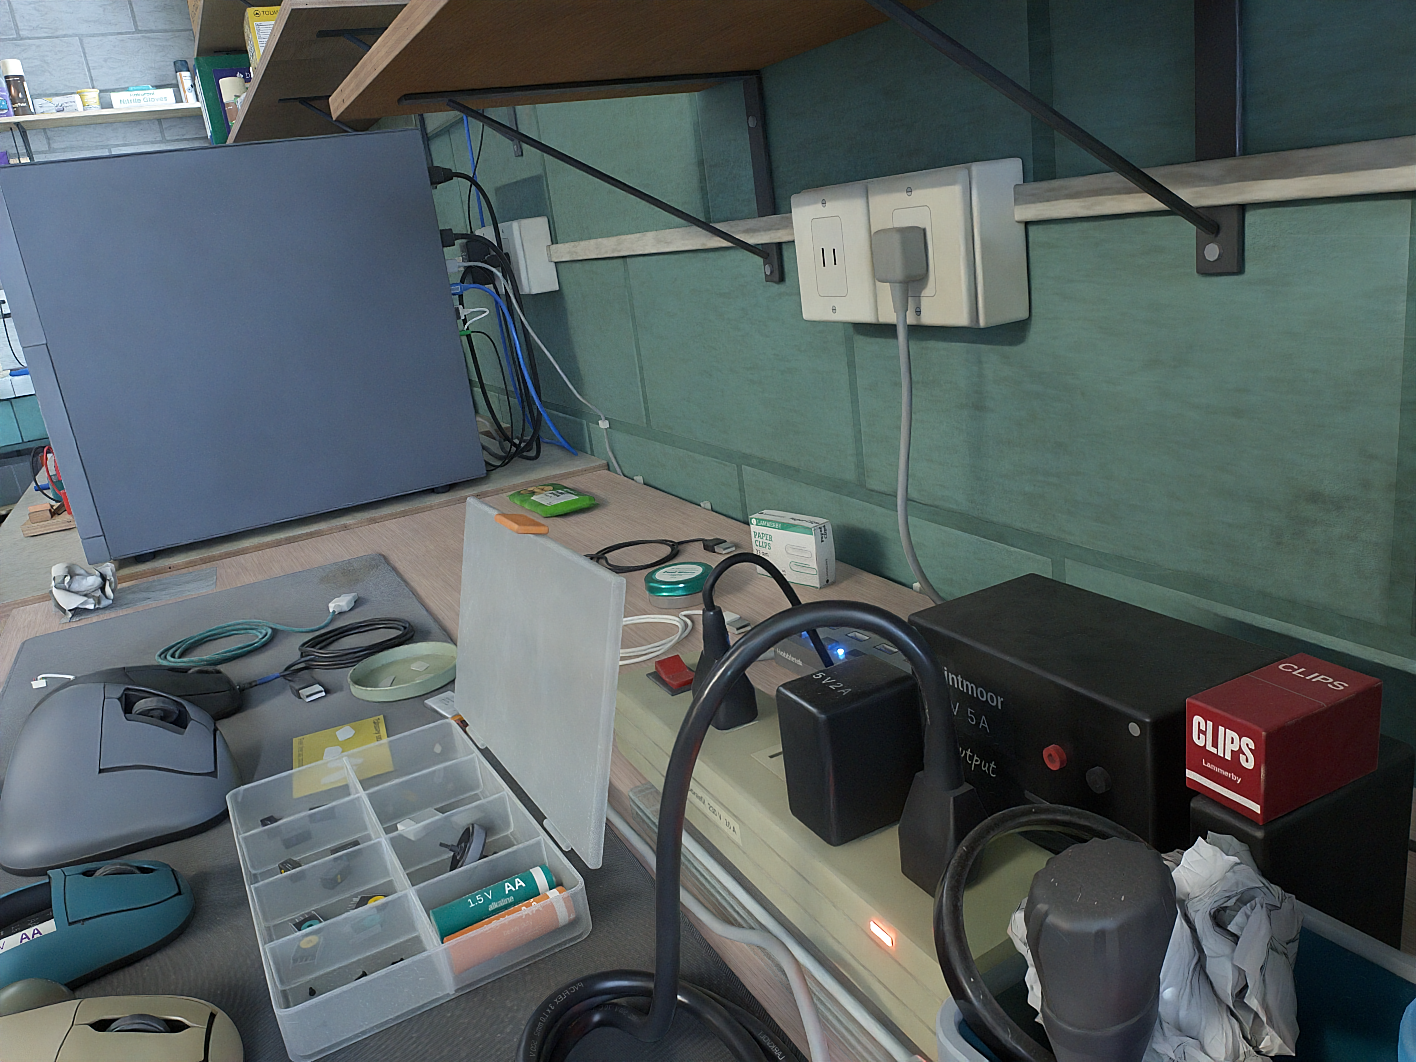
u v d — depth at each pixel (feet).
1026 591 1.432
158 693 1.799
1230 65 1.459
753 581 2.585
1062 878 0.598
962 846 0.878
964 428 2.196
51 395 3.319
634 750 1.627
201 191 3.401
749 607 2.417
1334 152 1.348
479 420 5.497
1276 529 1.600
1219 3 1.450
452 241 3.879
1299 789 0.959
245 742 2.036
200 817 1.703
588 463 4.192
